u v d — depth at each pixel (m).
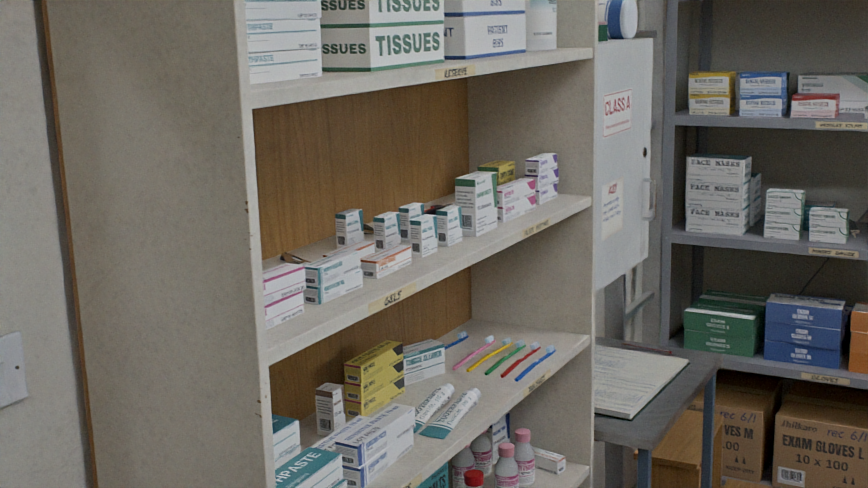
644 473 2.229
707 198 3.396
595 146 2.060
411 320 2.041
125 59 1.162
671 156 3.366
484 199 1.746
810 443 3.367
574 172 2.085
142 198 1.194
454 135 2.133
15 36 1.201
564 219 2.118
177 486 1.267
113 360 1.277
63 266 1.292
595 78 2.026
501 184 2.051
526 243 2.173
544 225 1.870
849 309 3.487
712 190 3.382
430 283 1.507
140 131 1.174
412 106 1.971
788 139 3.616
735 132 3.702
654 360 2.642
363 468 1.477
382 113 1.878
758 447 3.460
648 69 2.500
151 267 1.210
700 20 3.629
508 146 2.146
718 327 3.468
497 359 2.008
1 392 1.214
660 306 3.323
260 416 1.173
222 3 1.077
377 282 1.458
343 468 1.482
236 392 1.184
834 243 3.229
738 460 3.503
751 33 3.604
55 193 1.271
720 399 3.549
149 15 1.130
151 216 1.193
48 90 1.249
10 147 1.208
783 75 3.220
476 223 1.726
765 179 3.684
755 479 3.489
